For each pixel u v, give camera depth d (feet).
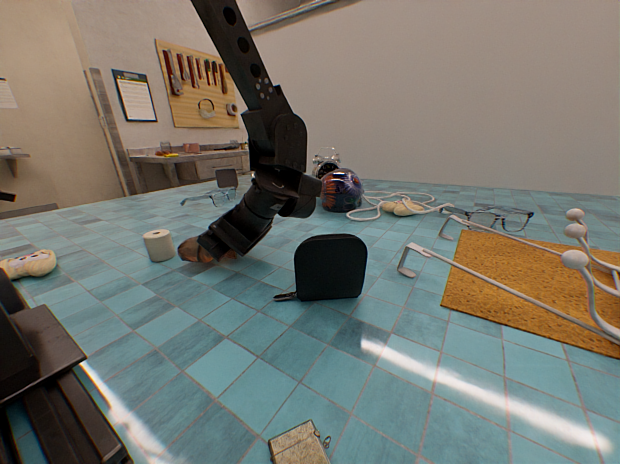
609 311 0.969
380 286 1.191
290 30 3.907
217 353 0.849
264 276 1.309
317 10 3.589
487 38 2.722
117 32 5.906
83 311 1.082
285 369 0.783
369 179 3.980
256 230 1.297
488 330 0.909
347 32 3.469
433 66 3.065
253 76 1.083
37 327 0.823
